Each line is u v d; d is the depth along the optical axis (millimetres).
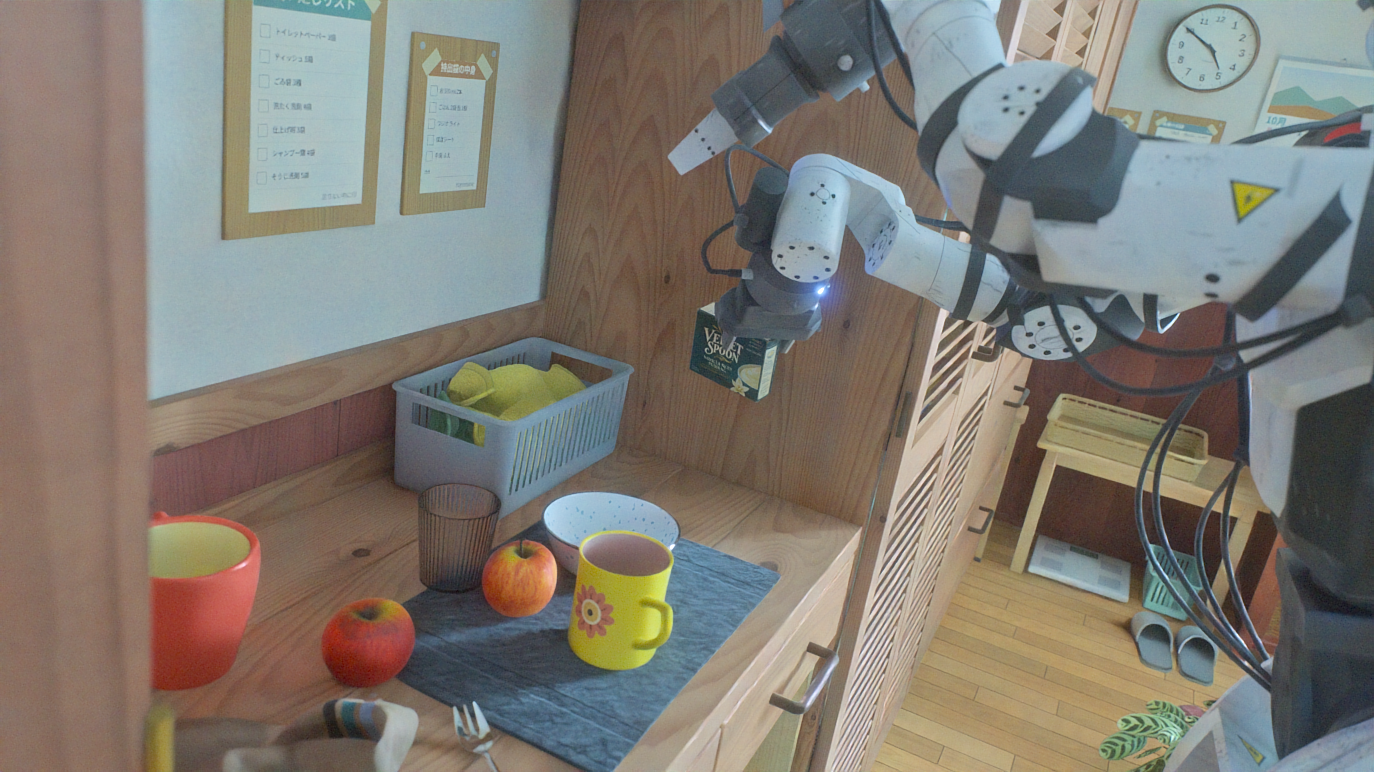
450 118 1181
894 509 1359
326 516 1124
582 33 1340
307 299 1068
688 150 881
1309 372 662
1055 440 3040
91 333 310
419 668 890
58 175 287
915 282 1034
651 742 853
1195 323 3136
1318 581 788
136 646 360
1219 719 903
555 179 1431
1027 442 3431
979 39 727
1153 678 2705
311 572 1014
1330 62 2845
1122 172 594
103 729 357
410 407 1172
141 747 375
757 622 1059
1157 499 943
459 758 799
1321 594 776
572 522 1151
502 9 1223
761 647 1016
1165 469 2923
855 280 1258
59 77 280
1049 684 2592
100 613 342
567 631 979
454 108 1182
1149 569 3138
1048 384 3360
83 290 303
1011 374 2445
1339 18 2825
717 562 1157
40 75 275
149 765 378
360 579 1016
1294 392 681
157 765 378
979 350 1668
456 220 1255
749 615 1069
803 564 1198
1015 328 1020
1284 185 552
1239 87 2956
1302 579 802
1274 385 692
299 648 897
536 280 1460
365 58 1037
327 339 1111
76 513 323
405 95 1114
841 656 1401
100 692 351
